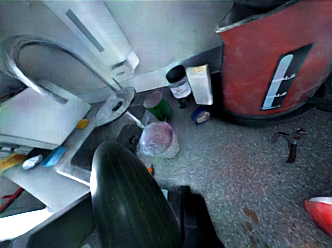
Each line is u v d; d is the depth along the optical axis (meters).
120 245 0.052
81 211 0.068
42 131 0.639
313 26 0.136
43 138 0.641
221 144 0.272
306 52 0.152
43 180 0.570
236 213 0.204
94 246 0.292
